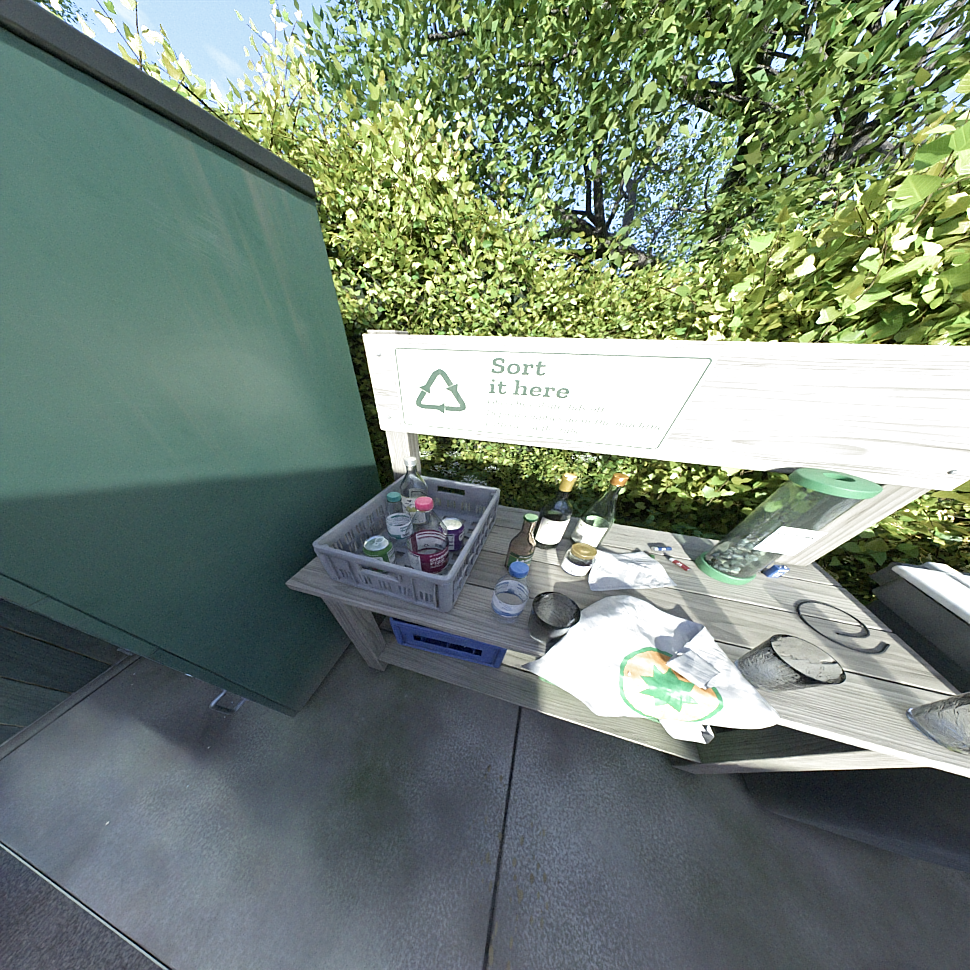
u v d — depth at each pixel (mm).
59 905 666
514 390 611
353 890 693
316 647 977
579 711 904
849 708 447
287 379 610
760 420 524
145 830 769
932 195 720
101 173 323
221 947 625
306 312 611
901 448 494
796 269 894
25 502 332
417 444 883
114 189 334
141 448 416
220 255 445
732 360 476
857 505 597
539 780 872
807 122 1737
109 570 417
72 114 297
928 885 716
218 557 568
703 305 1097
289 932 642
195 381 457
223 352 483
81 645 1037
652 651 507
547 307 1334
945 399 438
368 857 737
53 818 785
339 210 1123
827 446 522
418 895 688
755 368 475
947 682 485
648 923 661
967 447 469
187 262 411
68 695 1039
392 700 1057
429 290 973
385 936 640
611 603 576
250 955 617
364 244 1079
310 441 715
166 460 448
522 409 635
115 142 326
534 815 808
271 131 990
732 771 763
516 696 939
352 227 1048
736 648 531
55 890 684
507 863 733
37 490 338
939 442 474
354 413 847
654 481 1666
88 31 714
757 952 632
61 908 663
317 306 633
